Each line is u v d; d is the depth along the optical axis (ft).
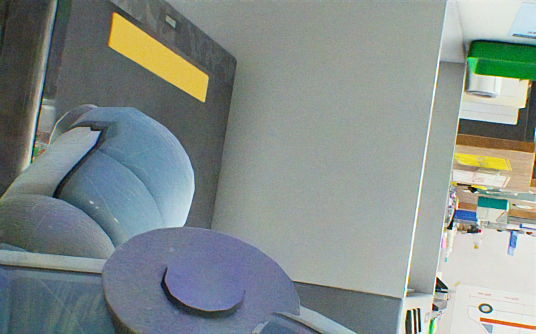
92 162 0.378
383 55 4.391
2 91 2.728
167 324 0.268
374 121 4.372
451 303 25.552
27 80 2.716
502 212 16.285
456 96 5.906
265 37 4.504
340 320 4.321
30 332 0.262
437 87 5.933
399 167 4.332
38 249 0.338
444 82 5.928
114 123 0.403
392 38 4.390
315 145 4.414
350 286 4.326
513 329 25.189
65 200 0.363
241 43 4.524
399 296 4.281
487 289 25.405
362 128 4.379
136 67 3.348
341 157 4.386
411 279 5.859
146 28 3.387
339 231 4.358
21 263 0.277
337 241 4.355
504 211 16.360
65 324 0.265
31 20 2.730
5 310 0.264
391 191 4.329
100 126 0.402
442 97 5.922
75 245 0.344
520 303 25.214
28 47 2.725
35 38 2.724
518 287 25.264
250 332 0.273
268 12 4.512
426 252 5.857
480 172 10.997
